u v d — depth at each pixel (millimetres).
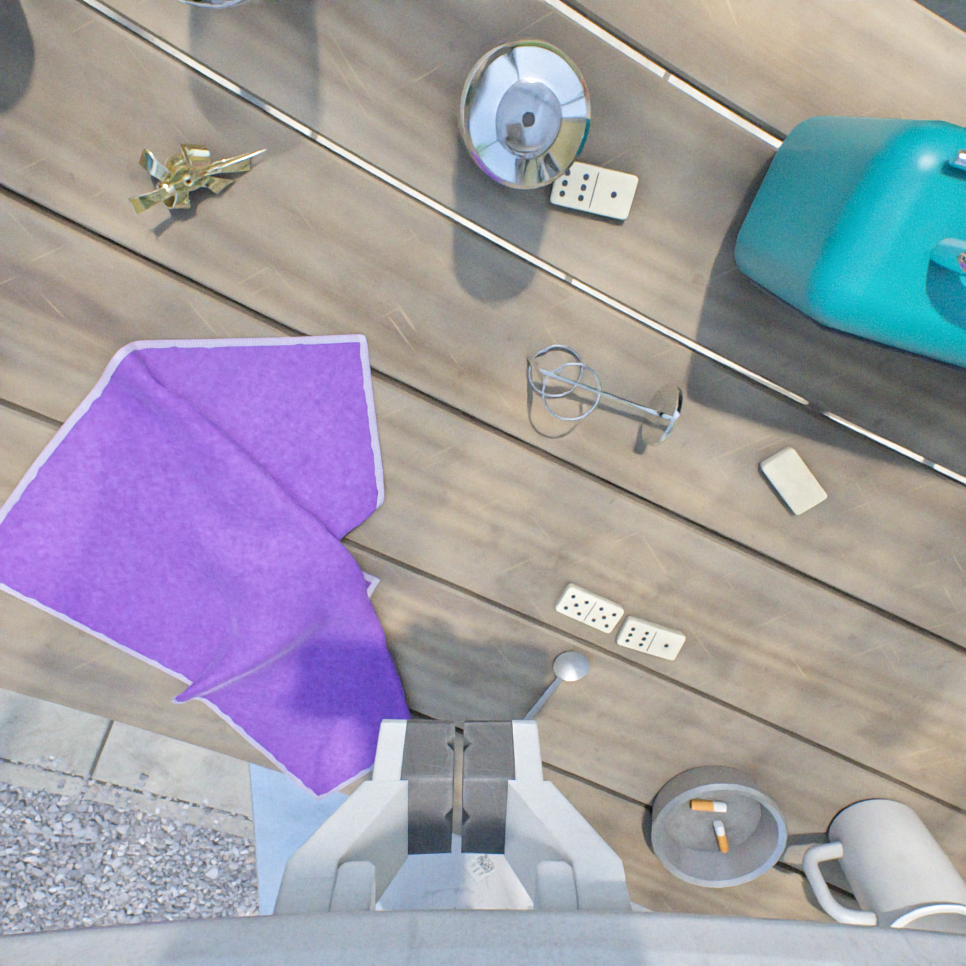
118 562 586
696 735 671
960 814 710
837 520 588
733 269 511
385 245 497
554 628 633
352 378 531
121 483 560
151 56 456
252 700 640
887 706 659
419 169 481
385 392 537
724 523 587
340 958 109
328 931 112
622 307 1267
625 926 114
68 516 569
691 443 559
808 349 535
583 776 687
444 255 501
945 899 619
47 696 634
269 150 475
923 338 375
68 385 530
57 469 555
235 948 110
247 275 503
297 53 457
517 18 452
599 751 676
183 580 594
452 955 109
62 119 468
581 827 138
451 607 613
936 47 466
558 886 127
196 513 567
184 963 108
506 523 582
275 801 824
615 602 612
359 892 125
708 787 658
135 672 628
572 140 355
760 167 487
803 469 560
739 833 705
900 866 645
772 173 452
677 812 695
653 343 528
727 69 465
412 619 616
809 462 568
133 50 455
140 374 511
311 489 564
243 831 1711
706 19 455
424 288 509
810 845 723
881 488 578
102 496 564
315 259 500
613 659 639
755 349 533
